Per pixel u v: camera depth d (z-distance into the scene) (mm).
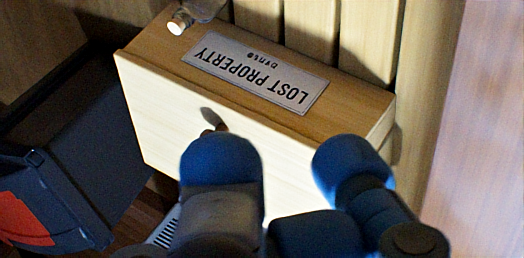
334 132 783
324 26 801
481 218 344
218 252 165
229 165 225
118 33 1955
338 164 275
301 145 773
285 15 825
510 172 312
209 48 864
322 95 813
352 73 827
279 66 841
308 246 239
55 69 1992
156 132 935
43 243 1730
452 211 353
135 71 862
